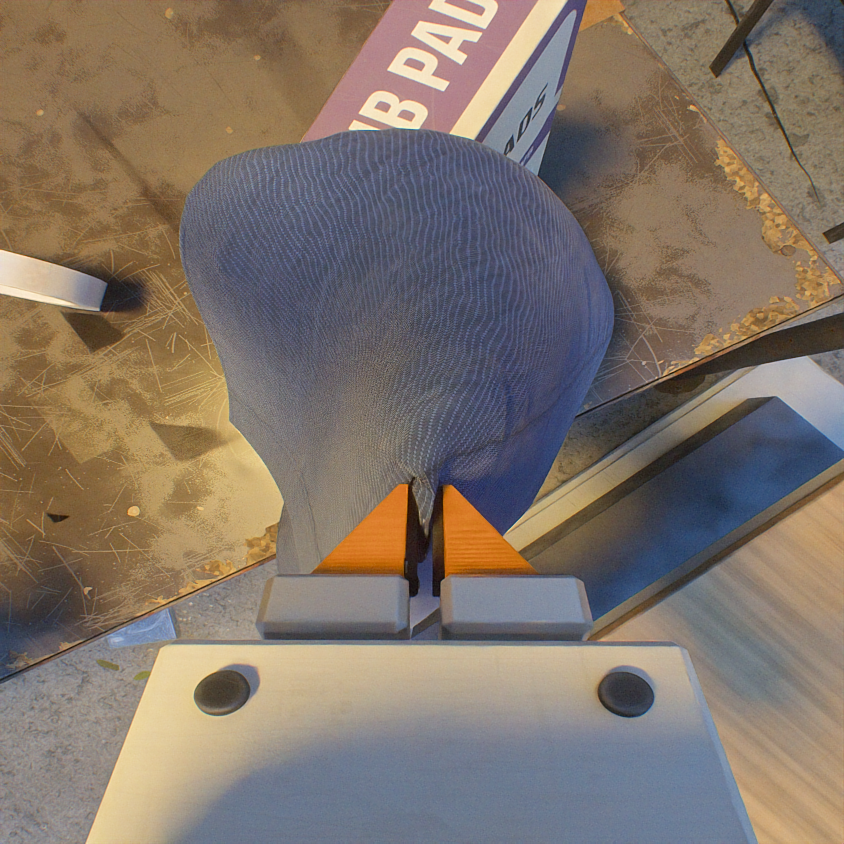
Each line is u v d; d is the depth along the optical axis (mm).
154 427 395
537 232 181
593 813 67
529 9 191
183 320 393
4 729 1350
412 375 148
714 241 374
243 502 393
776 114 1238
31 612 402
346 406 183
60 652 405
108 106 393
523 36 191
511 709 76
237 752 72
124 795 68
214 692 76
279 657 81
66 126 394
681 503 1016
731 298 374
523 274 168
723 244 374
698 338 376
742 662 477
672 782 69
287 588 99
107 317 395
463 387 140
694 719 75
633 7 1248
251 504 393
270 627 94
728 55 1175
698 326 376
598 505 1073
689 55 1244
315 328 196
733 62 1240
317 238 182
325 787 69
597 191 377
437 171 176
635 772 70
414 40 193
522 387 155
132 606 398
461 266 163
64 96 394
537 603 97
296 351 209
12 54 395
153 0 390
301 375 215
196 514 395
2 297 399
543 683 78
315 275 186
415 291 163
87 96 393
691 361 376
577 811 67
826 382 1098
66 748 1344
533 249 176
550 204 192
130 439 396
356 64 194
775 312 373
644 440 1133
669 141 374
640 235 376
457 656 81
